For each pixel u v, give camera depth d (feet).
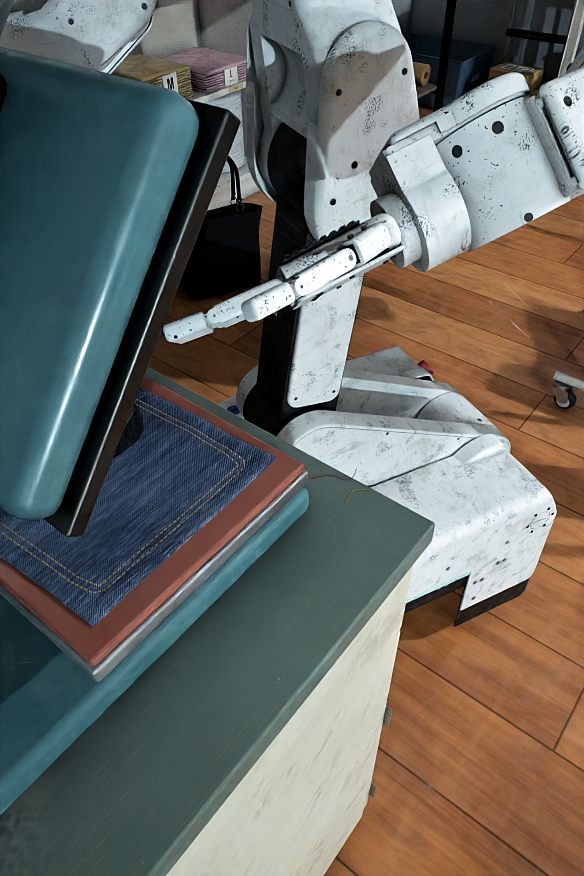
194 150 0.953
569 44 10.309
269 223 9.121
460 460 4.002
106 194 0.904
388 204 1.491
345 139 2.367
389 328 7.223
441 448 3.966
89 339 0.932
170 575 1.403
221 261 7.561
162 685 1.566
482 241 1.524
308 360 3.214
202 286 7.605
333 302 3.053
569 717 4.109
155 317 0.989
